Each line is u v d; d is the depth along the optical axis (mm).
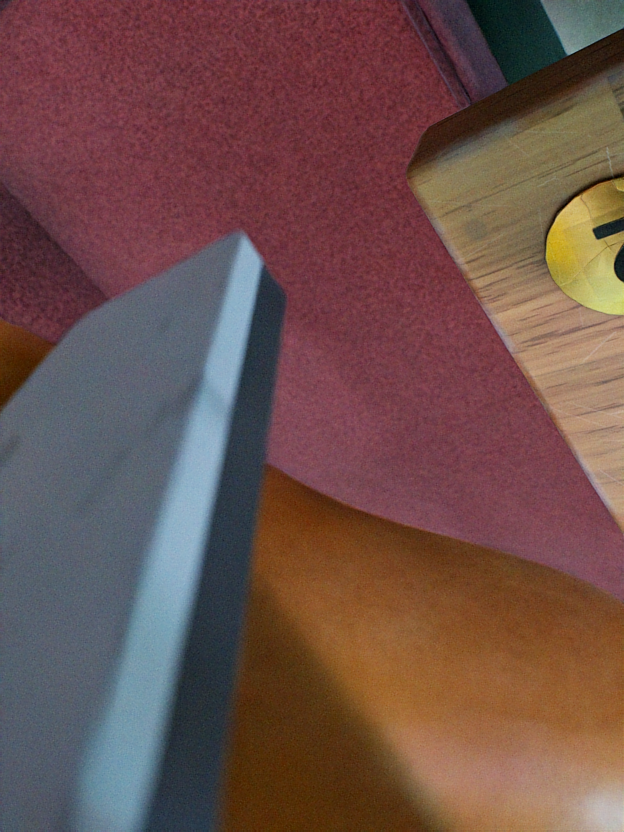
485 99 213
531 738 73
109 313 72
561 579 87
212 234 627
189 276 67
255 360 57
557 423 257
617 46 186
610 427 251
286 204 586
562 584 85
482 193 208
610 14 848
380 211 566
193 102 551
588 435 256
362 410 716
